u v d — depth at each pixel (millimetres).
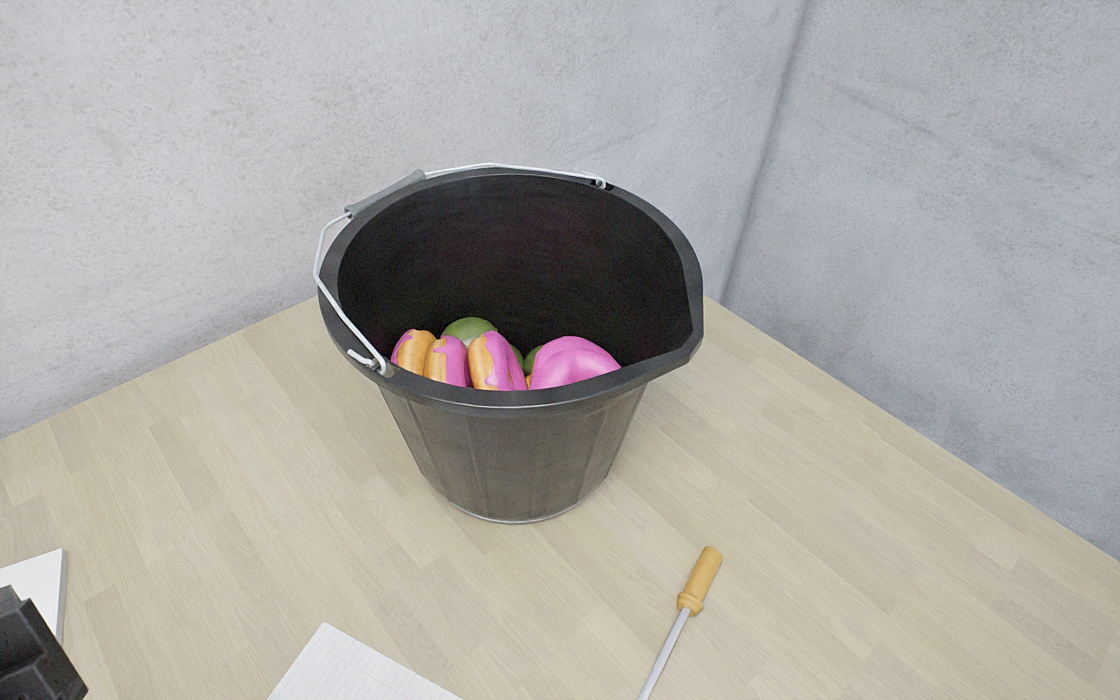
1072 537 670
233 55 694
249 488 678
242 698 532
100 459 696
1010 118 1192
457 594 605
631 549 645
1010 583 630
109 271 736
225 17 668
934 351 1535
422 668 555
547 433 496
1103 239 1164
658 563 635
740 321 899
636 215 617
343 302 517
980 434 1538
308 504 667
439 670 555
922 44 1250
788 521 673
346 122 830
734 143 1524
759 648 578
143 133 678
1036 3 1084
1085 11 1039
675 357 469
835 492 701
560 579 619
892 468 727
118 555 618
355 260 566
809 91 1480
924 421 1646
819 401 797
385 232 606
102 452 703
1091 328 1246
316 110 794
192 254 792
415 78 861
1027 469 1483
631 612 598
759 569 633
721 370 829
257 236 838
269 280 888
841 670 566
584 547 644
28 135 612
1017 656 579
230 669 548
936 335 1512
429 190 628
